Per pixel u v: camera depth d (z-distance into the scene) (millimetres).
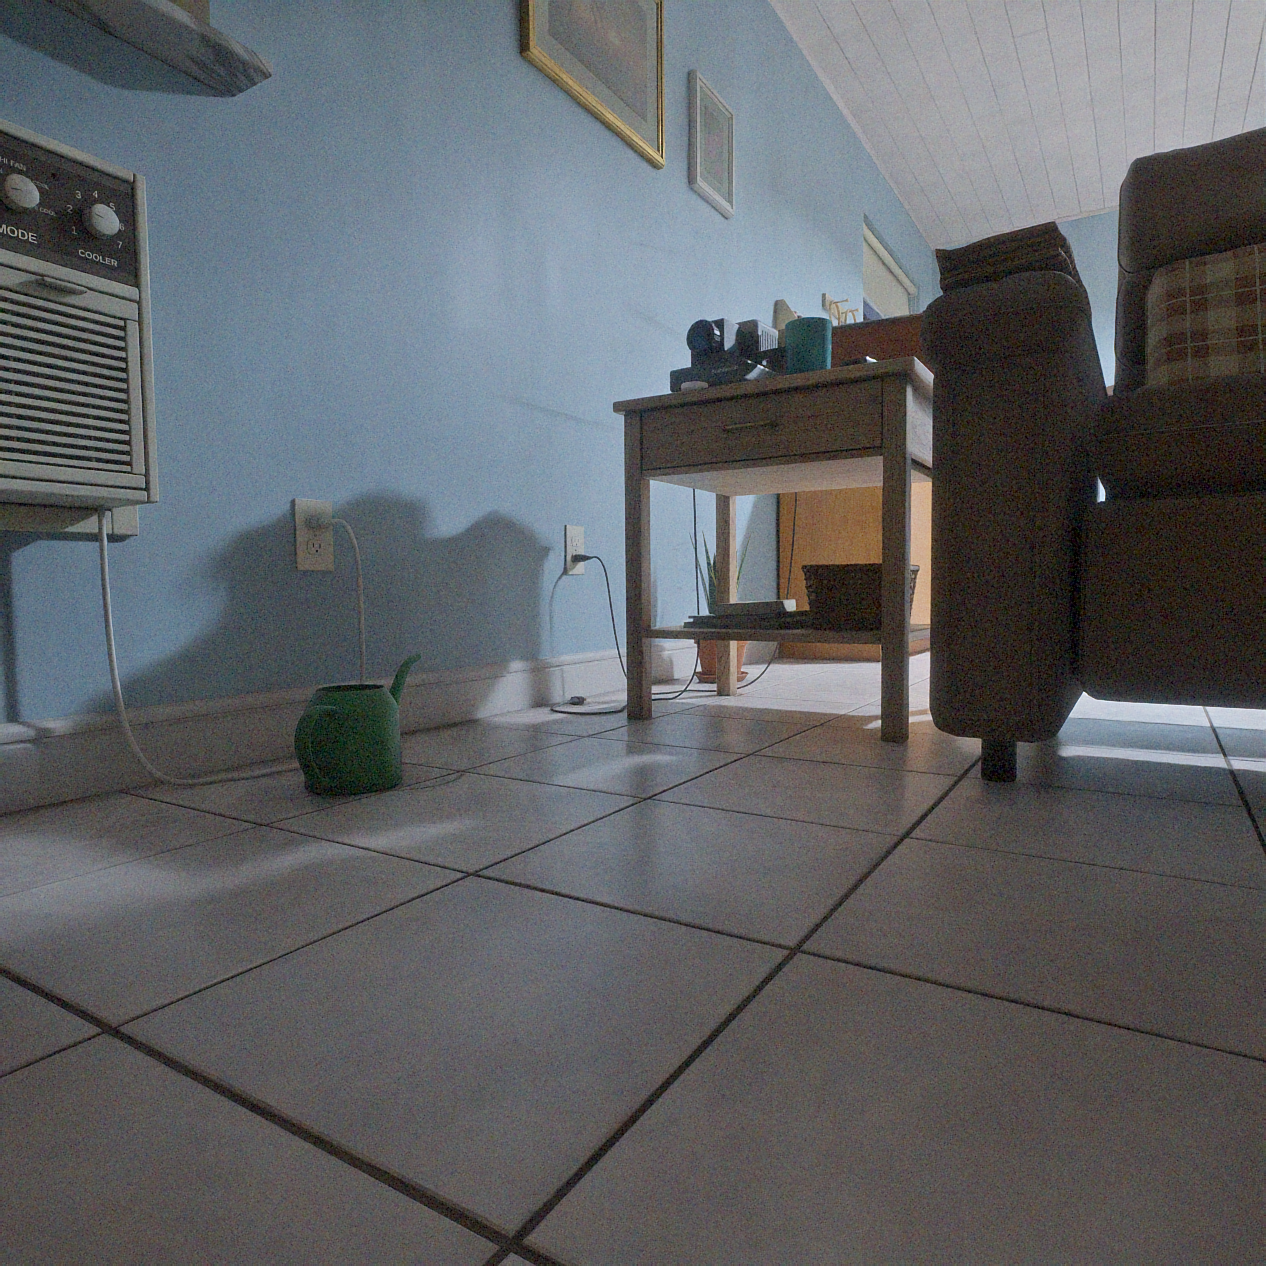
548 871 759
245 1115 410
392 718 1085
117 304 962
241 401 1234
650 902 682
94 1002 524
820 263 3335
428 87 1534
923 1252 321
